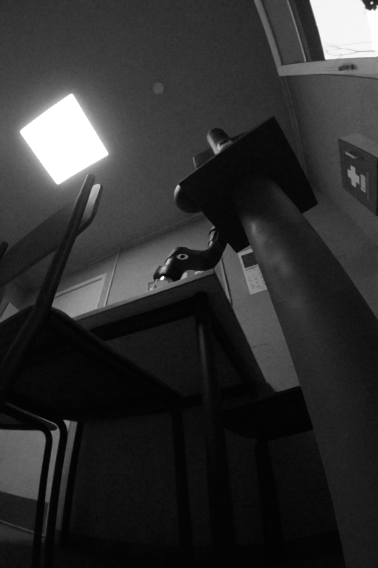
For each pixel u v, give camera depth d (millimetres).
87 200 477
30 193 2178
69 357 381
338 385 184
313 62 994
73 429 1333
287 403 509
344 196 1573
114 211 2379
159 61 1545
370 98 862
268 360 1193
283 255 311
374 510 112
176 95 1723
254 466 880
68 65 1498
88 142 1895
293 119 1840
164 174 2161
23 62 1423
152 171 2137
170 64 1564
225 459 379
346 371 185
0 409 188
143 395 484
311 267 275
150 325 687
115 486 1010
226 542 275
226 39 1446
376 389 163
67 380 439
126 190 2243
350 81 932
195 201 554
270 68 1582
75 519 929
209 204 560
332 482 155
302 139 1890
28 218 2355
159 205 2363
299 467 808
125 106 1756
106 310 717
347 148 1063
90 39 1391
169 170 2138
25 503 1054
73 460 1097
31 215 2336
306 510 686
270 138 463
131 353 873
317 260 280
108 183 2185
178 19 1345
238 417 545
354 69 788
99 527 875
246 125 1890
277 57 1243
